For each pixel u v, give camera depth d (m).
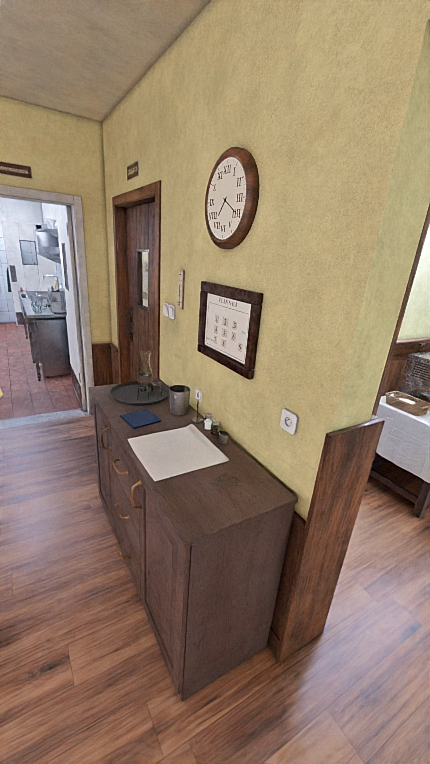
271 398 1.400
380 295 1.013
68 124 2.741
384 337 1.101
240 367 1.513
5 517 2.260
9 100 2.517
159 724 1.331
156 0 1.412
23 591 1.793
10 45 1.825
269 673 1.523
